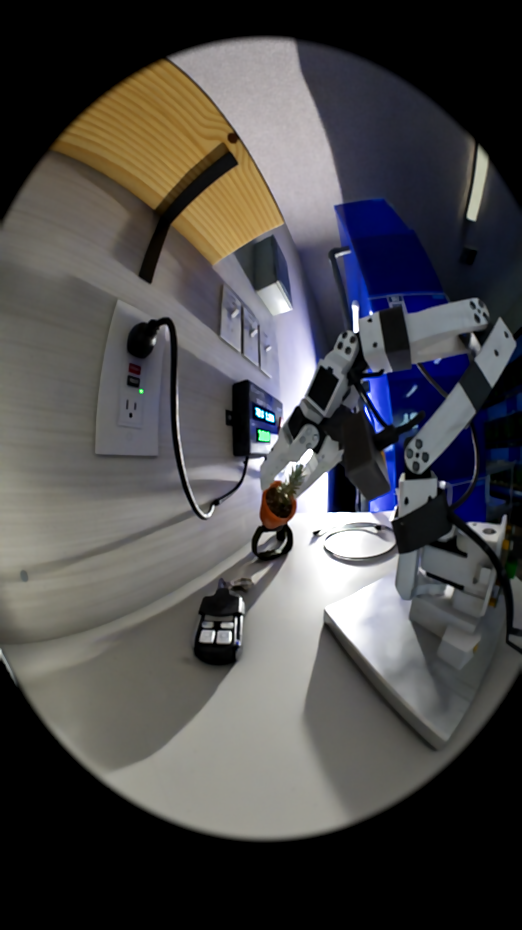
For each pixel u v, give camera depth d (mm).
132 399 175
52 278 62
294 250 1344
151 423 200
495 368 51
